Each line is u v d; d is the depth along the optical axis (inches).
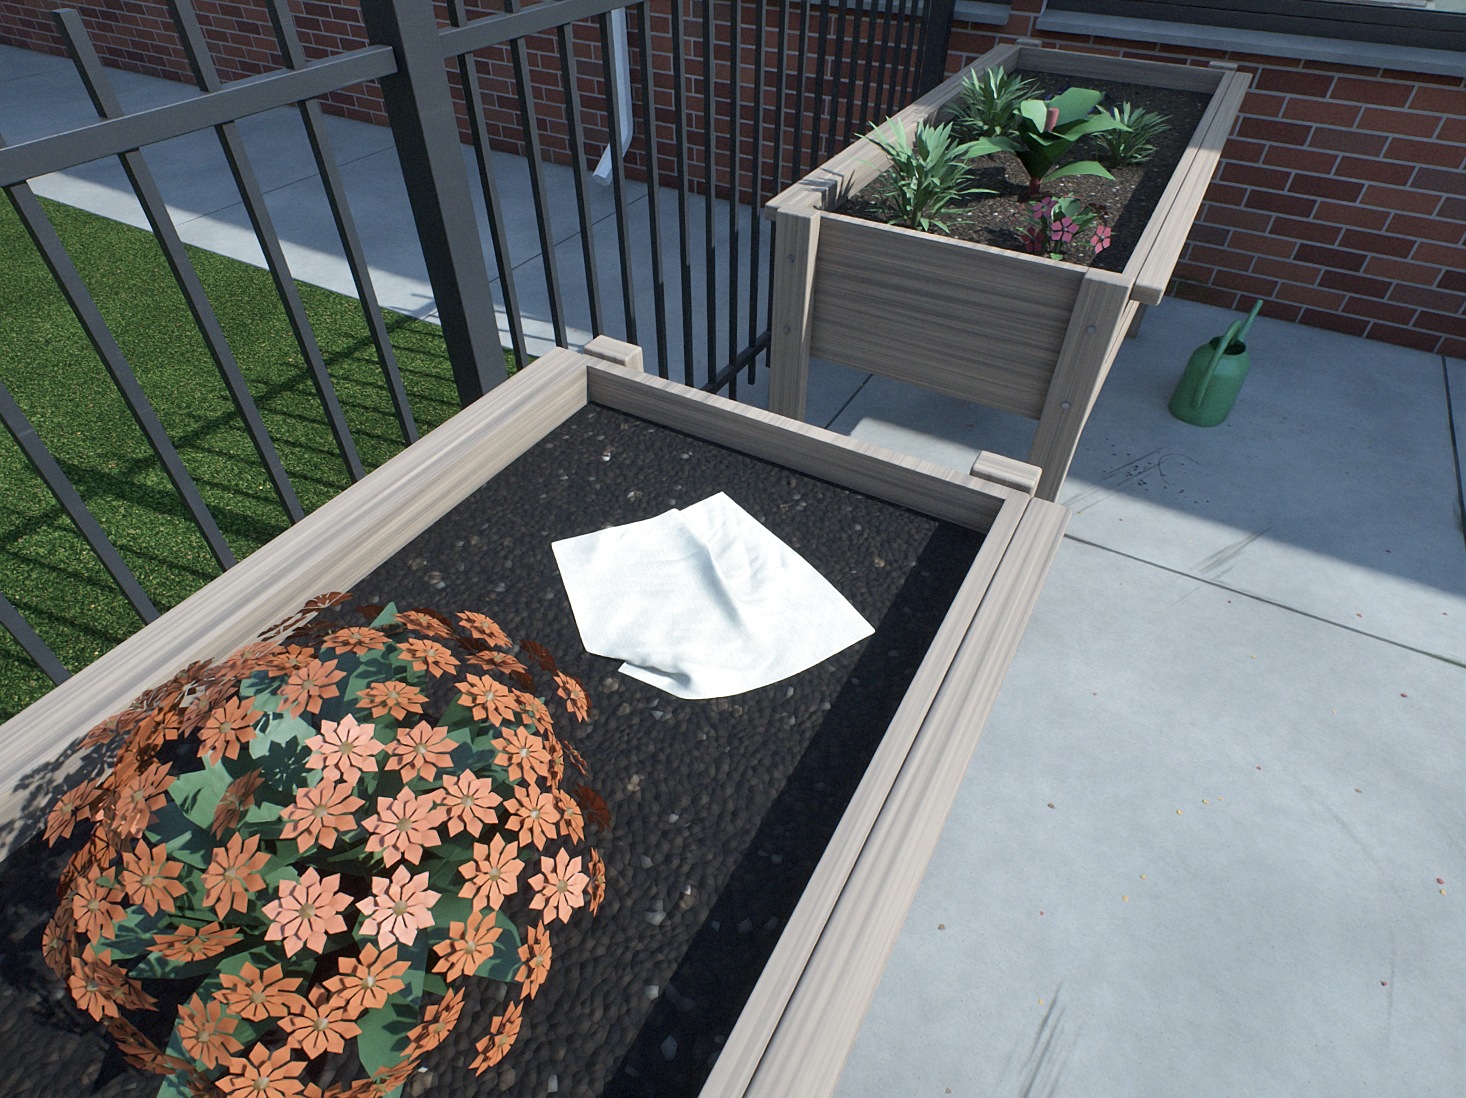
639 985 22.64
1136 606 73.68
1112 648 70.06
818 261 59.91
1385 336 108.74
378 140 168.05
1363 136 98.04
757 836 25.87
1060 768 61.46
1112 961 51.37
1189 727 64.22
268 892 21.42
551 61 145.92
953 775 25.09
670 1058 21.34
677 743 28.36
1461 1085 46.57
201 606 30.02
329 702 23.69
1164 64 90.02
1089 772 61.22
